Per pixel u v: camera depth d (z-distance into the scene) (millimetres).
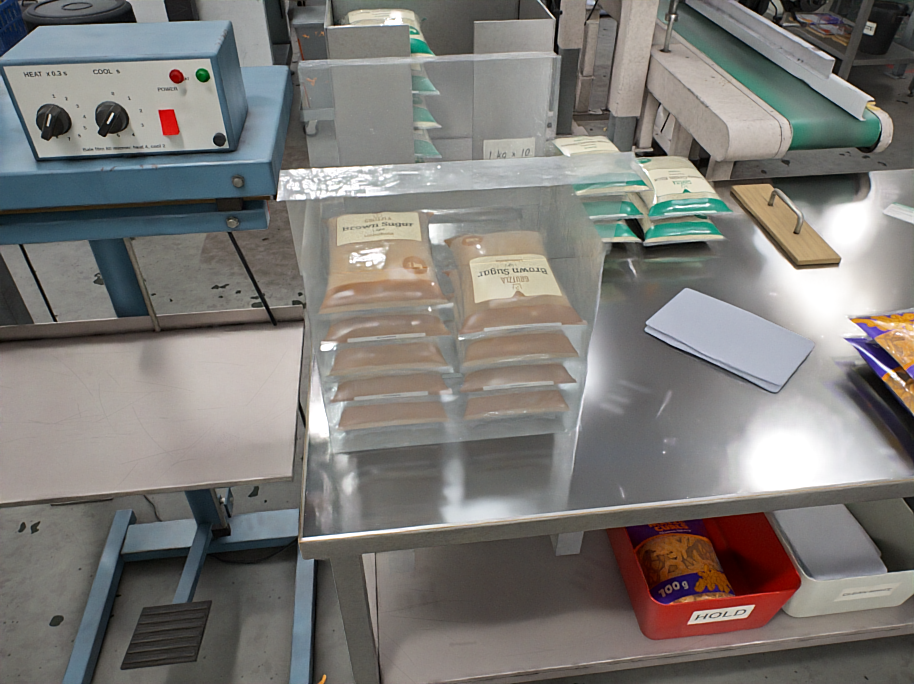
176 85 742
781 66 1908
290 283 2515
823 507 1410
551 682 1408
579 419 1020
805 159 3327
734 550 1402
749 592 1340
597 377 1109
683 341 1162
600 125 3651
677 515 933
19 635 1485
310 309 833
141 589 1569
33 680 1411
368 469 962
